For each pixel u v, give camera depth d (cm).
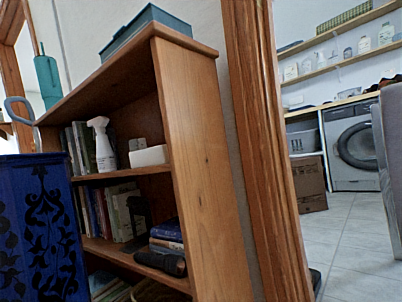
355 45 244.5
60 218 59.8
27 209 52.3
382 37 222.6
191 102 48.6
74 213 66.5
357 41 243.3
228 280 52.5
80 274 63.5
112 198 79.6
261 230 56.8
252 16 52.1
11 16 182.5
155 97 74.7
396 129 54.3
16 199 50.4
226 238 53.9
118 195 78.2
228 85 59.3
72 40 114.7
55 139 101.0
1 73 214.9
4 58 214.0
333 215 167.1
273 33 56.1
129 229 80.3
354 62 243.5
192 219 45.0
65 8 114.4
